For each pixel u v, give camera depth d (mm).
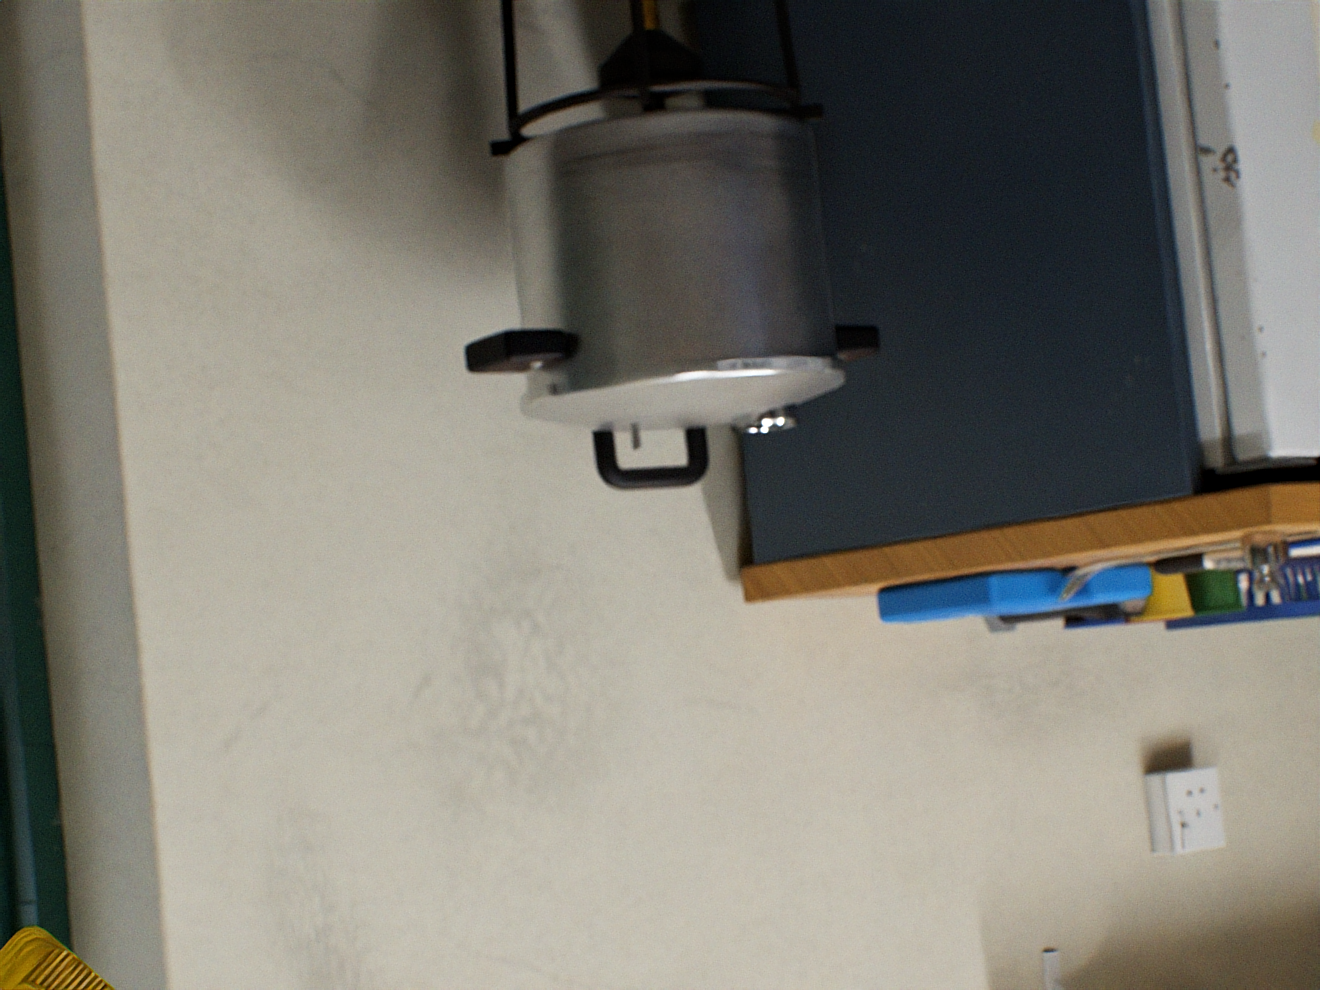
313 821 2275
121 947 2220
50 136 2265
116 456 2203
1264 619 3028
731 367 2134
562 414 2216
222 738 2228
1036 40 2313
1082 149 2280
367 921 2297
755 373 2143
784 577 2554
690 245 2143
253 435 2283
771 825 2606
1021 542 2341
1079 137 2282
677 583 2566
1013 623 2779
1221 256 2211
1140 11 2243
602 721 2487
